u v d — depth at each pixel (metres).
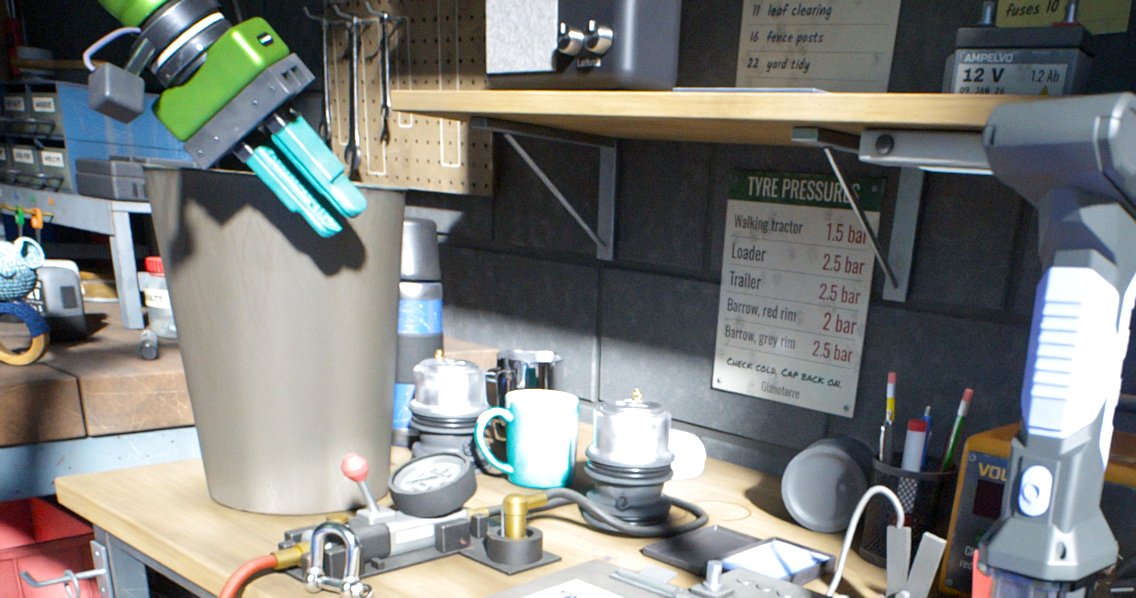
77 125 1.311
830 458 0.958
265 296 0.792
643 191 1.219
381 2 1.395
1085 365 0.373
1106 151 0.319
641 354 1.289
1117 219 0.352
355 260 0.807
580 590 0.768
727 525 0.980
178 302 0.830
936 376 1.038
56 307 1.163
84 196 1.314
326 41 1.495
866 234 0.953
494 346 1.468
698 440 1.163
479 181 1.363
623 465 0.904
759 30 1.060
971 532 0.786
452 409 1.036
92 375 1.016
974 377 1.012
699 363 1.233
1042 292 0.378
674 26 0.982
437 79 1.363
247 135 0.692
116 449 1.060
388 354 0.890
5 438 0.967
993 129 0.340
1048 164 0.334
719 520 0.993
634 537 0.920
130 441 1.069
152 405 1.067
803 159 1.070
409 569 0.794
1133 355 0.910
